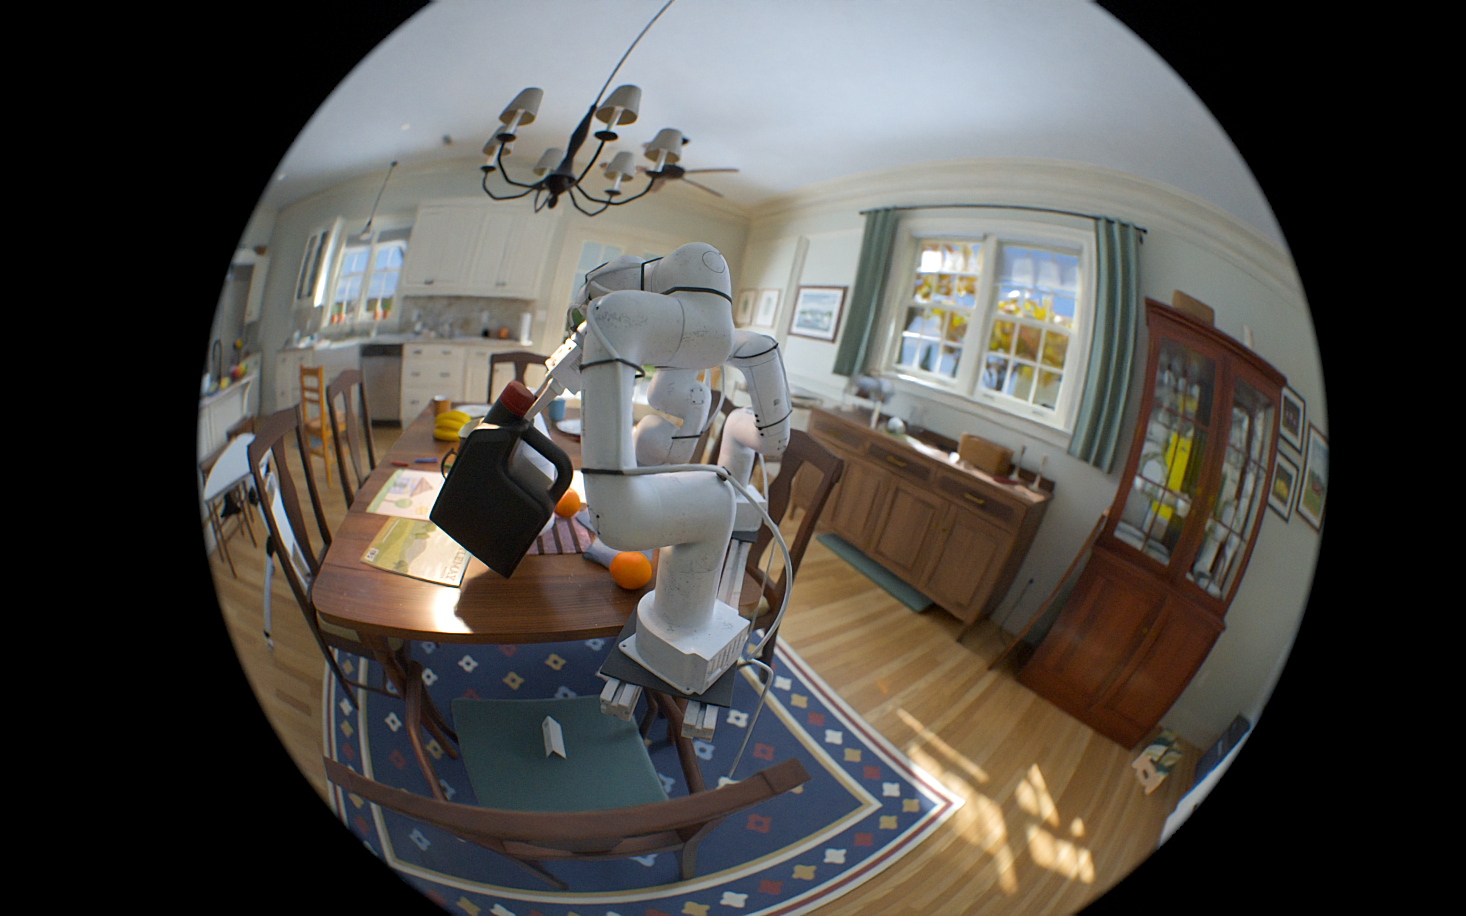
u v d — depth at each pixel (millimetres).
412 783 310
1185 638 648
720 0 674
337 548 383
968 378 2358
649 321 362
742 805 175
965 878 371
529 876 247
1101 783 542
